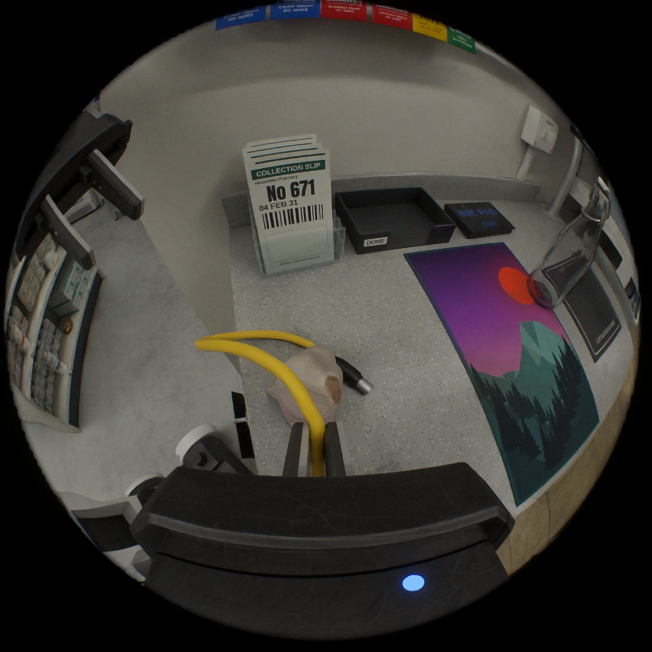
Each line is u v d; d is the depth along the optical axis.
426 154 0.327
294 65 0.193
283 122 0.252
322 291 0.282
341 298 0.277
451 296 0.279
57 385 0.921
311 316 0.264
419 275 0.294
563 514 0.647
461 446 0.193
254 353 0.134
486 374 0.227
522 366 0.230
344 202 0.351
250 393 0.221
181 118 0.207
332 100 0.240
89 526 0.182
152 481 0.385
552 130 0.246
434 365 0.235
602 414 0.185
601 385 0.208
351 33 0.162
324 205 0.254
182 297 1.407
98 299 1.409
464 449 0.192
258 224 0.250
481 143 0.317
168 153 0.236
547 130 0.249
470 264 0.308
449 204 0.360
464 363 0.234
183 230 0.333
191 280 0.416
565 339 0.247
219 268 0.414
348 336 0.252
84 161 0.098
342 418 0.210
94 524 0.202
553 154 0.330
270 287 0.284
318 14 0.112
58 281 1.057
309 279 0.291
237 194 0.305
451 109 0.264
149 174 0.247
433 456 0.191
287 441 0.199
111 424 0.987
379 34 0.163
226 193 0.309
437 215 0.336
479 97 0.242
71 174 0.093
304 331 0.255
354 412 0.213
